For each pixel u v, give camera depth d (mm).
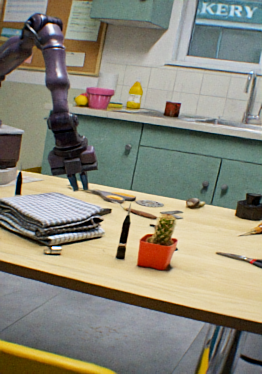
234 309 778
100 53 3162
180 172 2582
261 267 976
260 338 1771
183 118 2767
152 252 901
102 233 1053
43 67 3317
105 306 2164
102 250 980
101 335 1907
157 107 3138
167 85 3086
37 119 3427
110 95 2697
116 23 2986
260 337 1771
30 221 976
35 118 3430
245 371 1750
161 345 1881
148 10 2699
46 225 950
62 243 992
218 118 2930
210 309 769
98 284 818
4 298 2116
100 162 2710
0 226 1048
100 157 2703
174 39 3012
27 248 941
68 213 1015
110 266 902
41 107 3397
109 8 2765
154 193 2652
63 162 1100
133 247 1019
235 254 1025
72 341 1836
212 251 1049
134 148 2631
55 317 2008
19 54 1225
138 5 2709
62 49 1119
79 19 3161
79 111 2639
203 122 2789
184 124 2479
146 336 1940
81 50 3206
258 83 2912
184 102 3077
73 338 1859
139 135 2606
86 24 3154
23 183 1455
